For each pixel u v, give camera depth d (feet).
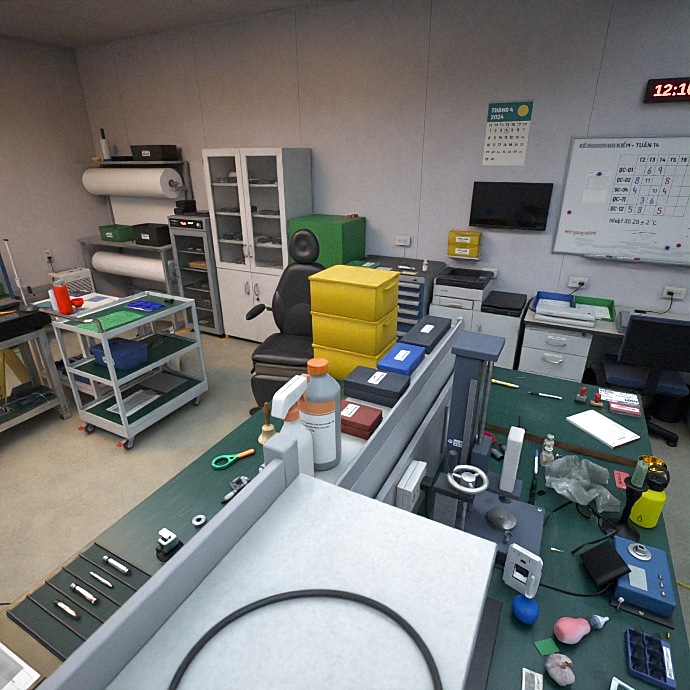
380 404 3.638
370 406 3.626
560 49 9.230
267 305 13.680
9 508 7.866
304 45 11.701
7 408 9.688
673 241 9.493
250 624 1.156
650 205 9.452
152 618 1.121
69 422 10.416
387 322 6.395
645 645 3.028
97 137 16.579
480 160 10.730
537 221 10.447
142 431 10.056
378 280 6.147
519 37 9.481
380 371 3.854
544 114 9.779
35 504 7.955
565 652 3.116
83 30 13.330
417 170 11.519
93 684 0.988
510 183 10.460
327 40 11.378
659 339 8.273
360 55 11.135
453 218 11.537
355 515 1.505
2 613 3.345
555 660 2.944
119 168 15.445
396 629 1.141
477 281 10.286
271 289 13.370
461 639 1.116
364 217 12.585
